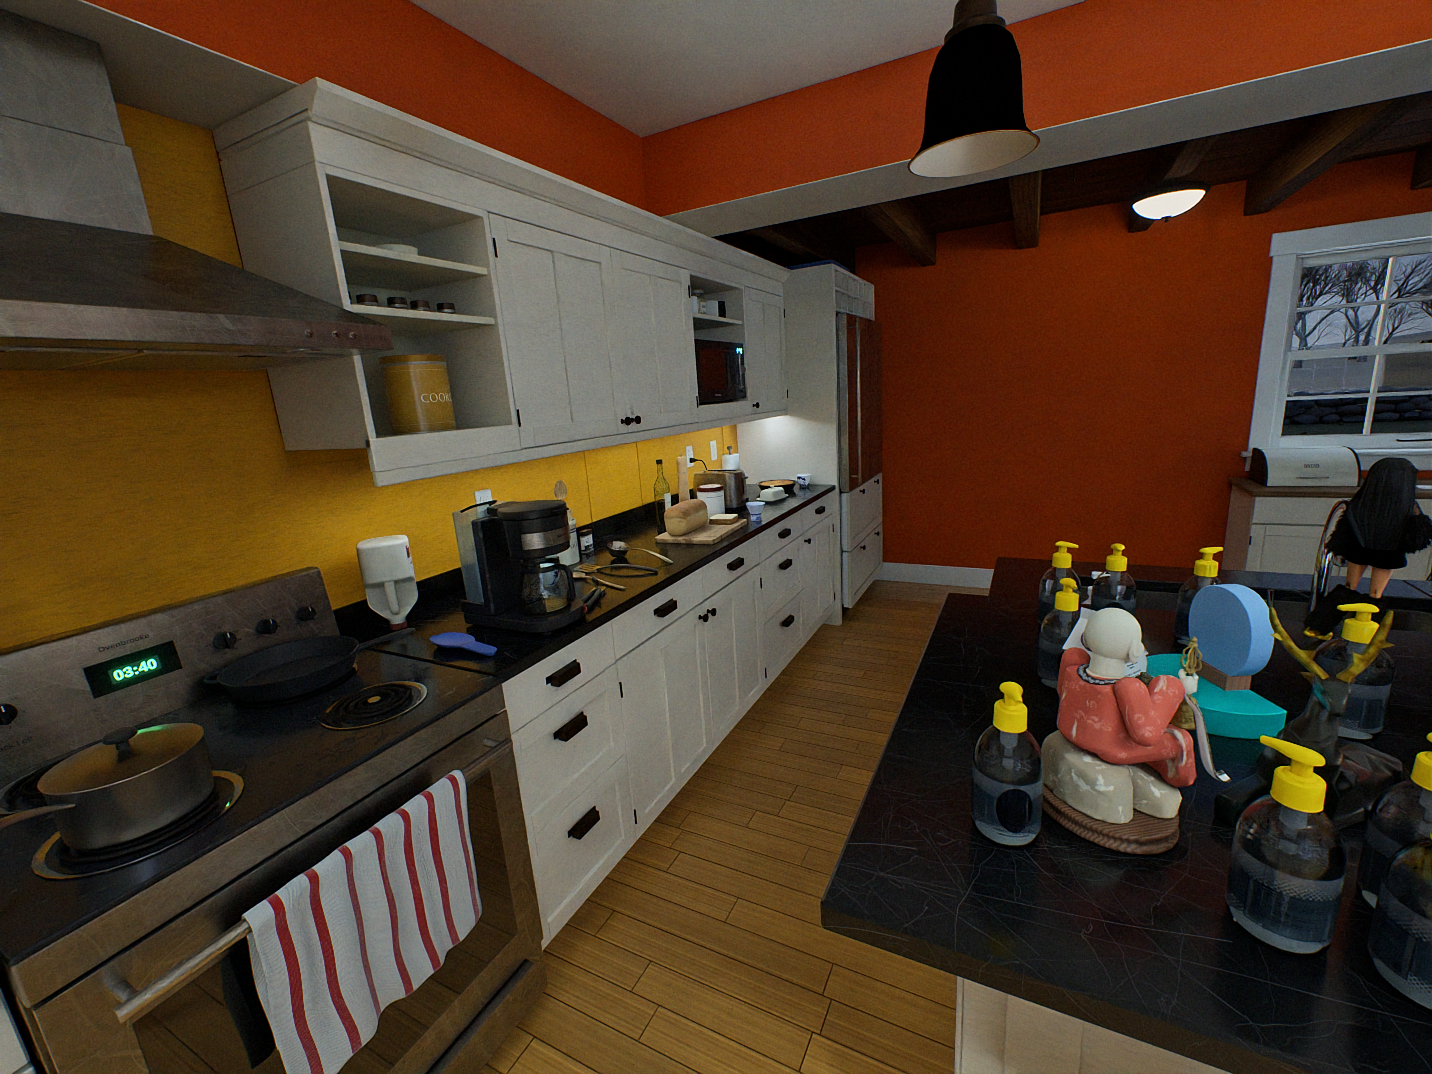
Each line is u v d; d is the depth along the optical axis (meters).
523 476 2.279
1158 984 0.456
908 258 4.122
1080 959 0.479
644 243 2.296
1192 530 3.753
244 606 1.434
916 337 4.214
